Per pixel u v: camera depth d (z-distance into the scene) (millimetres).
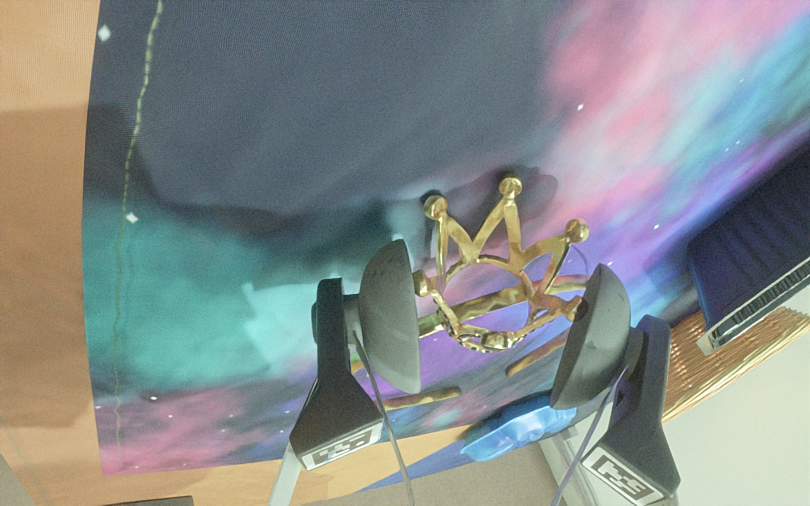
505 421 372
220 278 124
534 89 109
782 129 173
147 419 178
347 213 122
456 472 716
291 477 94
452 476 707
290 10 74
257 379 180
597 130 130
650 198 176
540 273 192
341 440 91
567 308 113
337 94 92
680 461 554
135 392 156
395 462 420
